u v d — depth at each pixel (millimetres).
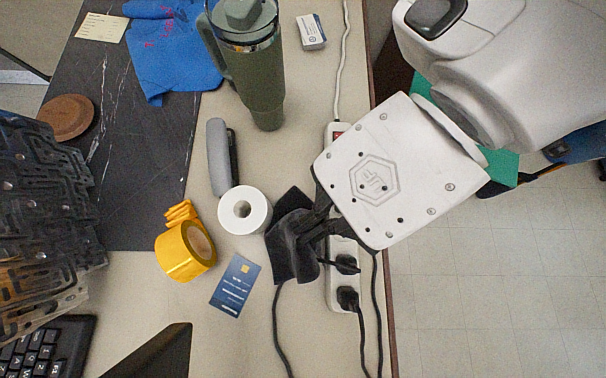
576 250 1319
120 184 355
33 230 250
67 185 309
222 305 314
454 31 111
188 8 420
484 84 100
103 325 302
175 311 310
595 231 1357
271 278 328
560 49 85
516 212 1369
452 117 154
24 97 1443
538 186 1426
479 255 1285
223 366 295
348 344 308
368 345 309
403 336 1151
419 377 1103
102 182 354
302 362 300
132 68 418
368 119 152
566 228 1354
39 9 962
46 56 1227
